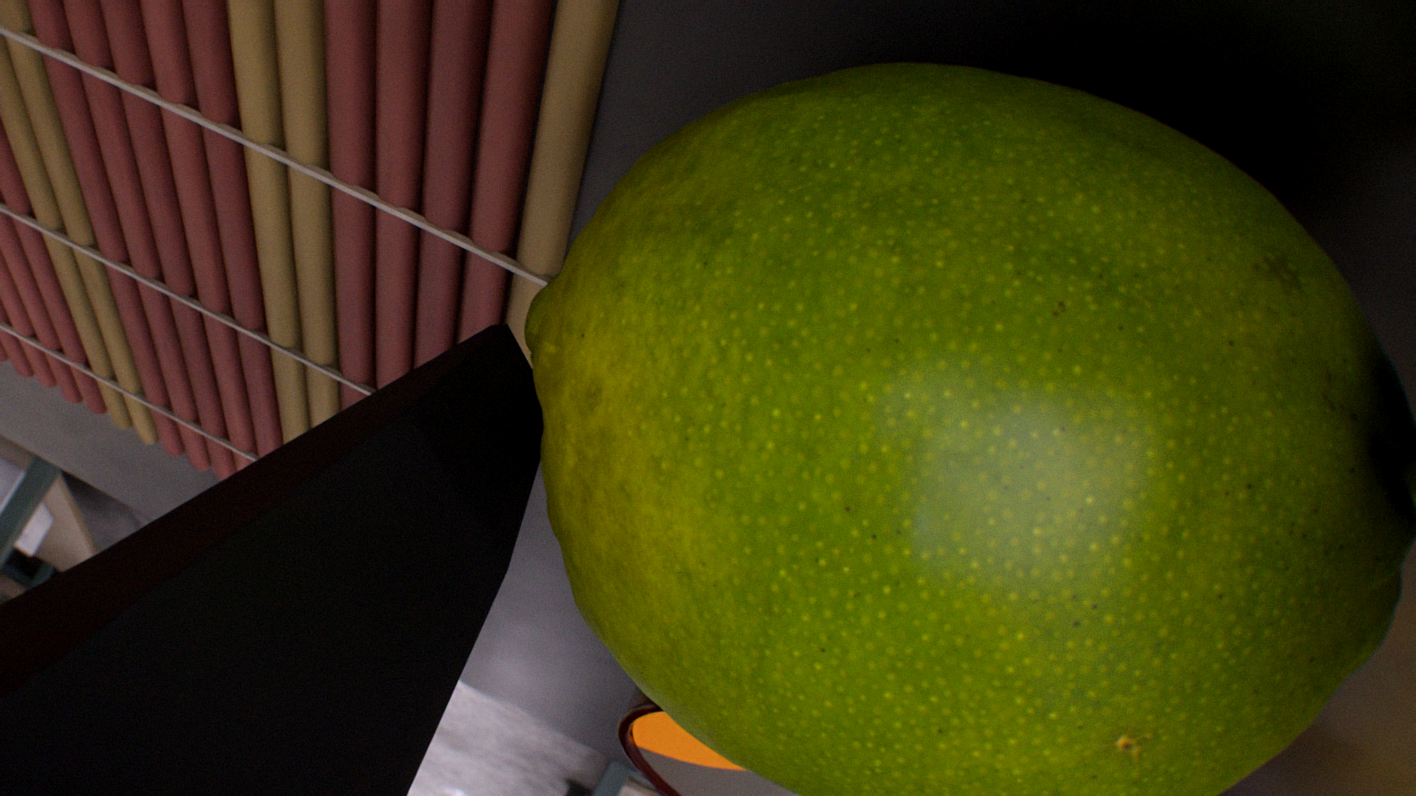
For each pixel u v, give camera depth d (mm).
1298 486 91
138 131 201
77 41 187
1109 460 91
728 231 103
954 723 99
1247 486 90
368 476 118
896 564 95
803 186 102
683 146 113
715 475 100
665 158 114
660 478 103
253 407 271
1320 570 93
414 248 198
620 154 162
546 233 176
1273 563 92
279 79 175
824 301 97
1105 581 92
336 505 116
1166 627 92
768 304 99
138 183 219
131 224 228
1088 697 95
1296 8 102
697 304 102
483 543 129
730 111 113
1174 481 90
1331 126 110
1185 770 99
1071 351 91
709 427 101
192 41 175
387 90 166
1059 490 91
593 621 118
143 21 178
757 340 99
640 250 107
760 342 98
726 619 103
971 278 94
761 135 108
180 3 174
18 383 341
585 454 110
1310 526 92
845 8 127
